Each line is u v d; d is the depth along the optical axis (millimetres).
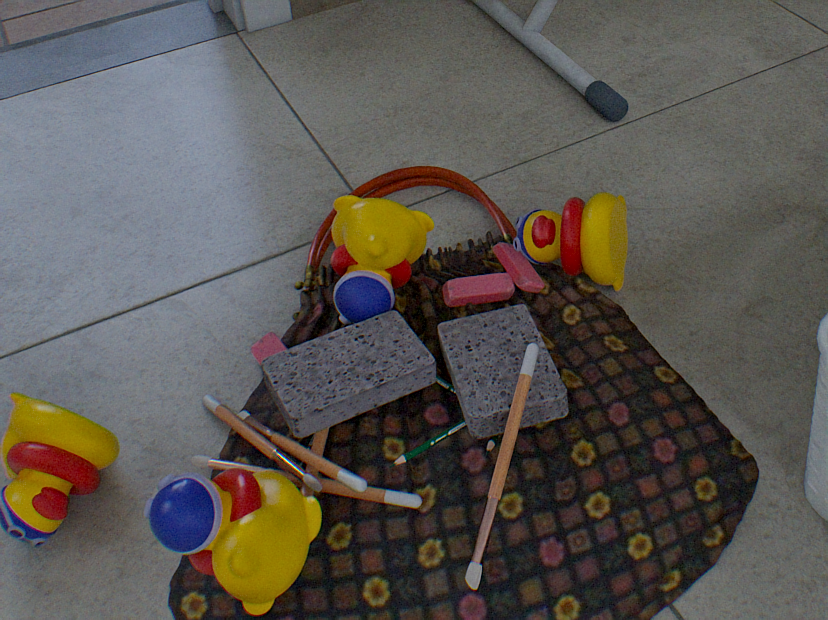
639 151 1037
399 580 629
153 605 623
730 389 781
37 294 854
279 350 779
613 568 642
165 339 816
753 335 828
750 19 1264
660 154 1033
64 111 1085
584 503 677
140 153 1025
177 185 983
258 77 1146
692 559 654
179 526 573
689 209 961
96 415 749
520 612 617
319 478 675
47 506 637
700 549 660
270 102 1104
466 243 919
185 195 970
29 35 1220
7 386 769
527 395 703
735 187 989
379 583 627
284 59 1178
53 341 810
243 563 571
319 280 844
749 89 1133
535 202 968
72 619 612
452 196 975
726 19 1264
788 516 687
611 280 847
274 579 587
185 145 1037
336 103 1104
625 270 892
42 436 653
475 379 719
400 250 790
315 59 1179
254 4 1212
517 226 864
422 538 655
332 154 1028
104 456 671
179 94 1115
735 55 1193
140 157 1019
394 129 1065
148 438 733
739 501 693
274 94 1117
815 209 962
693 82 1144
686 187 989
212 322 833
